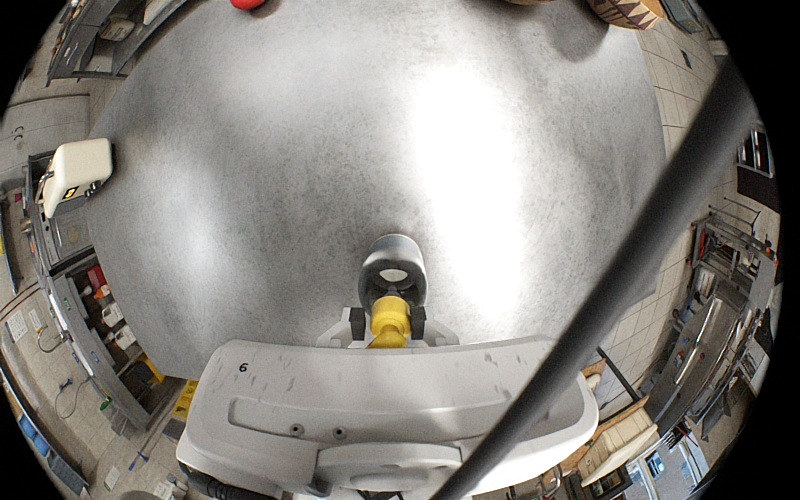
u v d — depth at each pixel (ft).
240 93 0.776
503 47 0.651
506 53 0.660
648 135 0.648
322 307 1.085
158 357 1.471
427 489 0.701
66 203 0.632
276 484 0.206
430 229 0.928
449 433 0.257
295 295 1.074
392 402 0.300
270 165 0.880
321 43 0.700
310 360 0.368
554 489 2.233
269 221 0.961
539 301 1.004
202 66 0.718
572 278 0.952
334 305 1.076
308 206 0.929
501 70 0.690
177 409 4.208
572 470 3.366
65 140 2.322
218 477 0.192
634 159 0.714
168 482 2.075
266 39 0.688
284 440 0.238
